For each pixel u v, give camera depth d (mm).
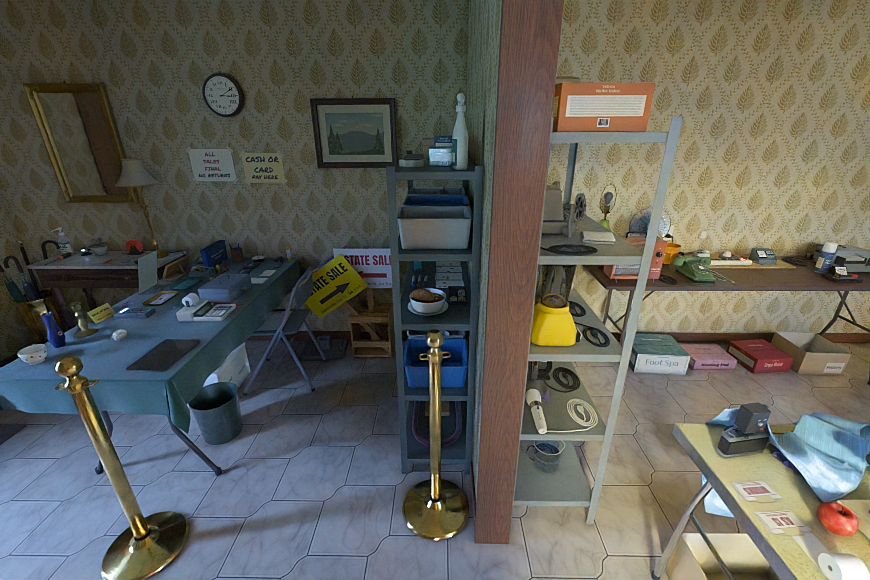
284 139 2660
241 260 2863
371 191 2785
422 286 2071
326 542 1688
